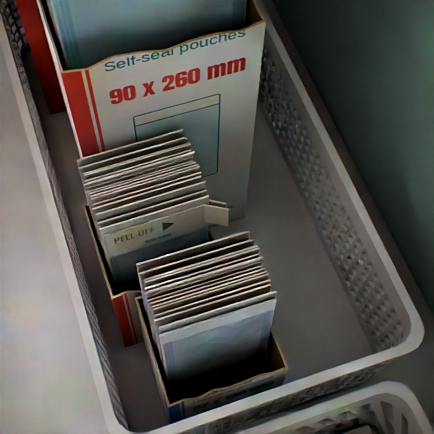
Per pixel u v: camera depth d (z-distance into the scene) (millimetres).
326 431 435
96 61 356
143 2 333
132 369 470
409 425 407
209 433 440
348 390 466
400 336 423
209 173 451
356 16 469
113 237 373
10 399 463
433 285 474
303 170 507
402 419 416
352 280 476
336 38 510
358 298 472
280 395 386
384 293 431
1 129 558
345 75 513
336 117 552
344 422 431
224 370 414
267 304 348
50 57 508
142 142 384
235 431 454
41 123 555
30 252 511
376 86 470
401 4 410
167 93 370
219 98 388
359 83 494
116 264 403
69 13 325
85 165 377
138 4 333
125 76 349
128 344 472
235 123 413
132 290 435
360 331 480
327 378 391
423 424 395
